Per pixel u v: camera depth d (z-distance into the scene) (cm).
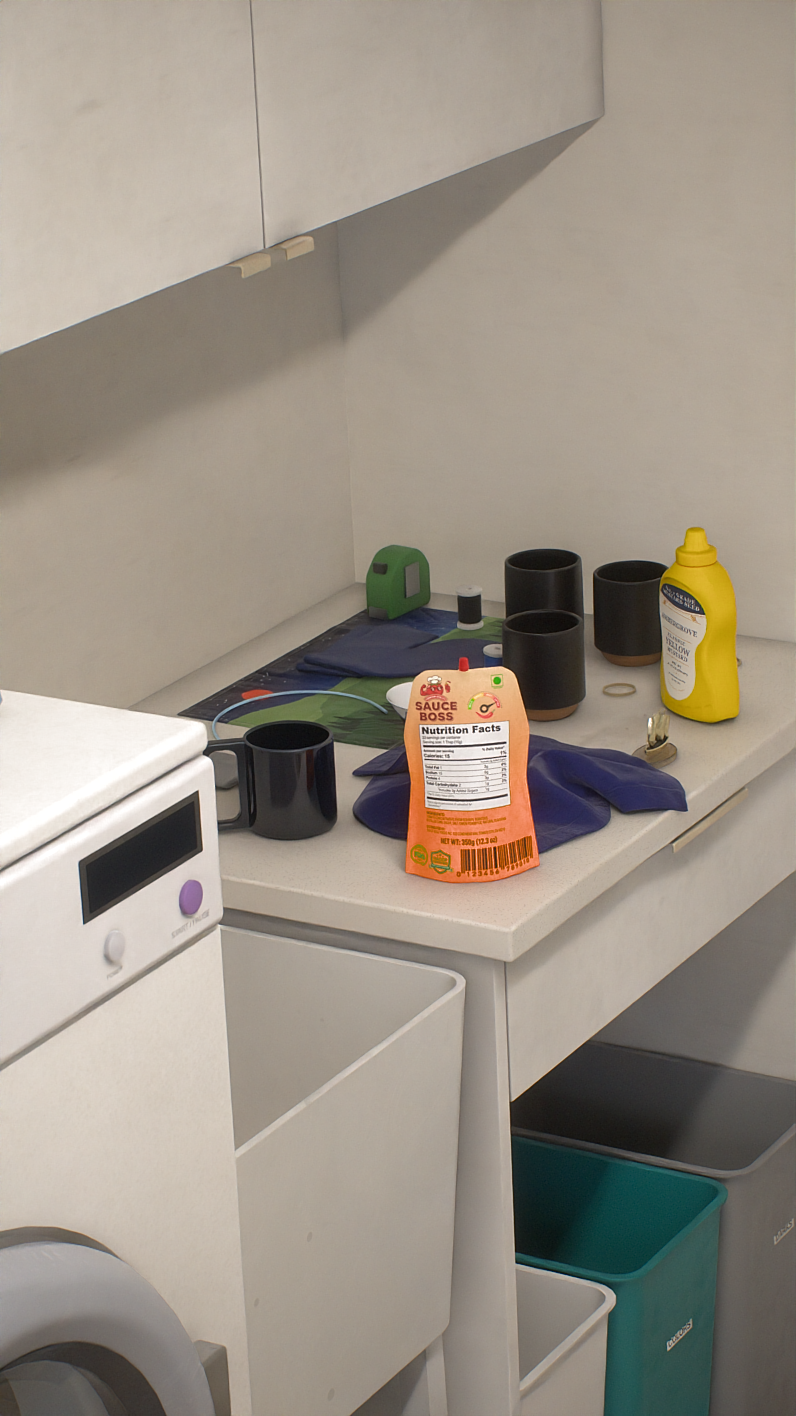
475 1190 336.1
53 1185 242.8
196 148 319.0
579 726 370.1
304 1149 304.9
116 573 377.0
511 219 392.5
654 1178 389.8
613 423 394.2
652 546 396.7
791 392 382.2
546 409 397.9
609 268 388.4
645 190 383.2
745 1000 409.5
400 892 332.1
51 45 299.0
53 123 300.7
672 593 367.4
